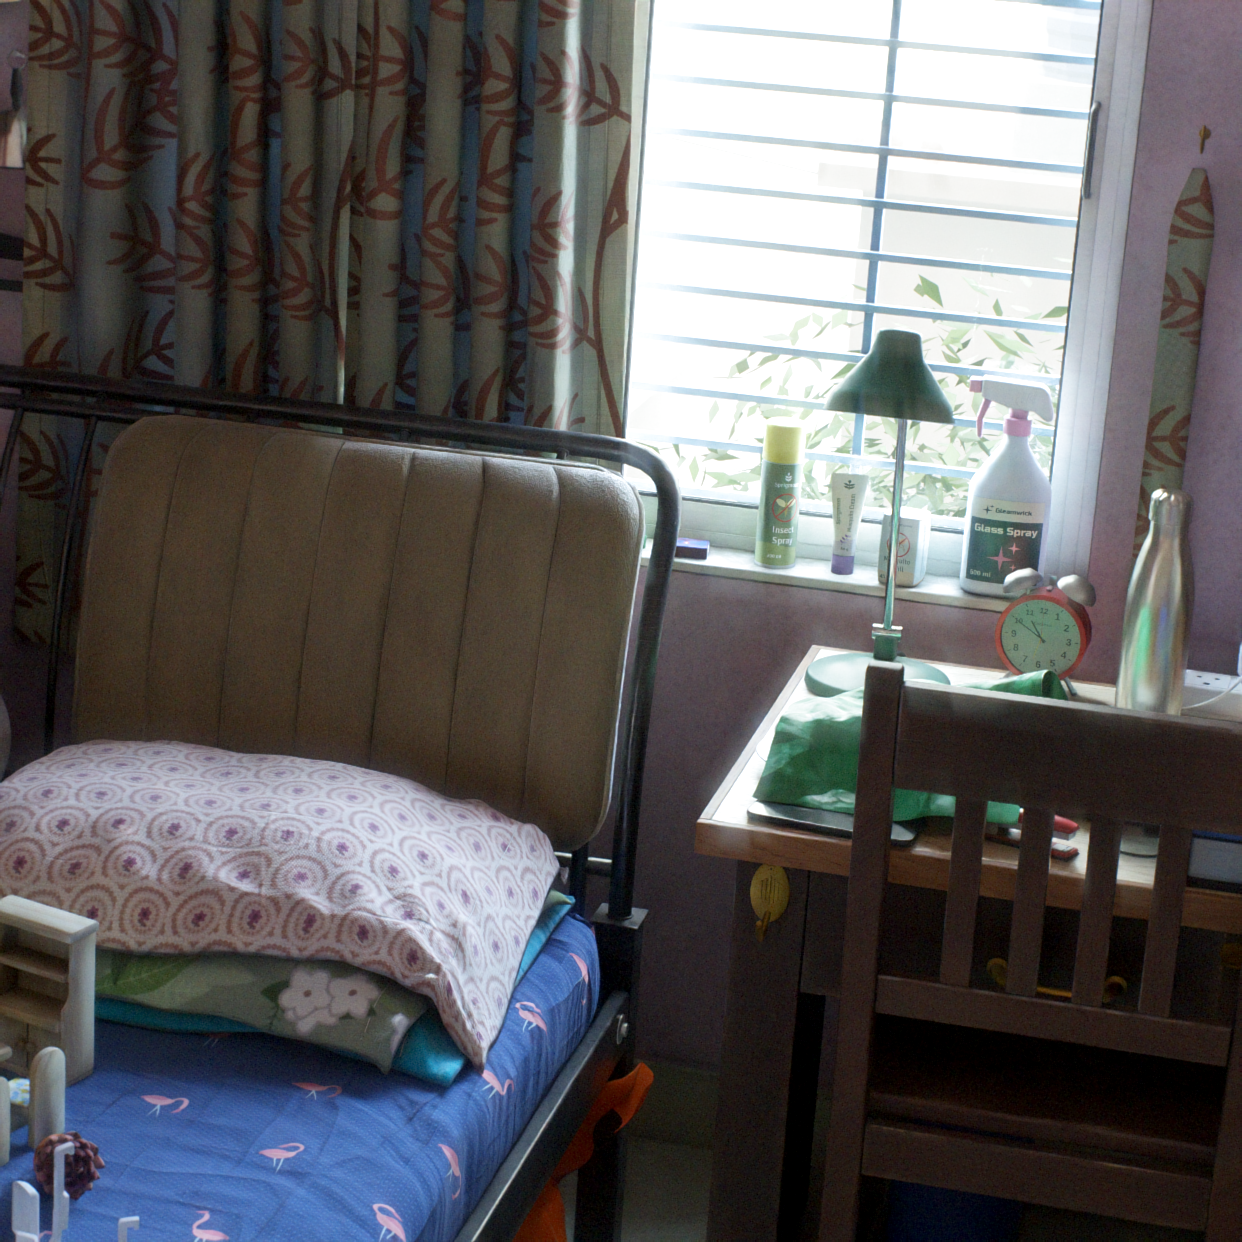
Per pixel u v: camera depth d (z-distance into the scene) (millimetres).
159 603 3191
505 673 3108
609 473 3142
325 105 3331
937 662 3310
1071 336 3359
